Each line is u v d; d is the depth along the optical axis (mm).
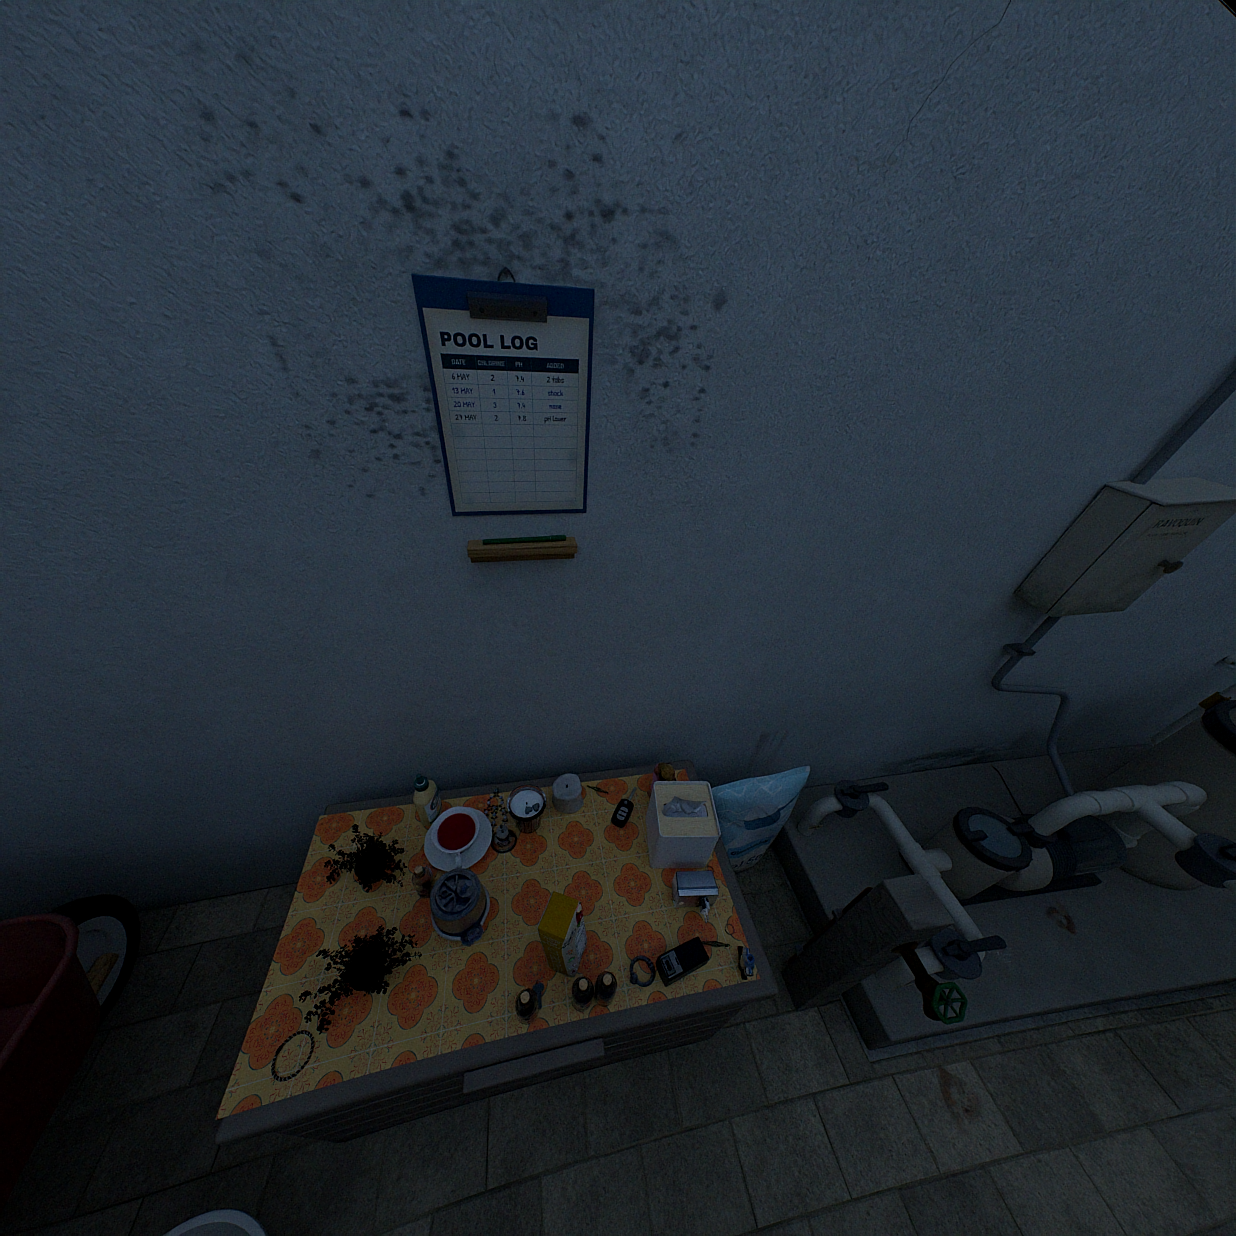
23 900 1253
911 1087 1209
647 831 1091
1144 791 1242
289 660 910
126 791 1065
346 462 695
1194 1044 1340
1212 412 899
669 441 763
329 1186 1038
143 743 982
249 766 1085
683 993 868
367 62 474
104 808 1087
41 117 469
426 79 485
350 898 956
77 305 548
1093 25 560
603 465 769
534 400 682
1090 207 670
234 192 511
